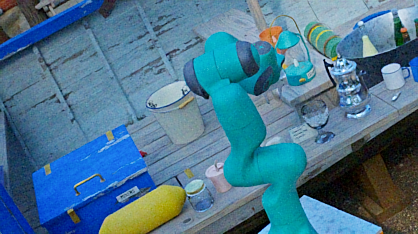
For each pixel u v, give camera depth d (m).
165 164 3.099
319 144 2.483
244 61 1.767
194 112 3.168
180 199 2.347
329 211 2.218
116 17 3.562
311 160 2.422
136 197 2.508
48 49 3.456
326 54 3.378
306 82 2.663
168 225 2.350
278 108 3.200
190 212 2.376
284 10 3.891
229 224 2.588
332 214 2.199
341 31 3.743
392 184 3.147
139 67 3.677
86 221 2.450
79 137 3.578
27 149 3.470
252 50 1.785
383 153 3.579
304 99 2.612
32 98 3.476
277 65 2.278
